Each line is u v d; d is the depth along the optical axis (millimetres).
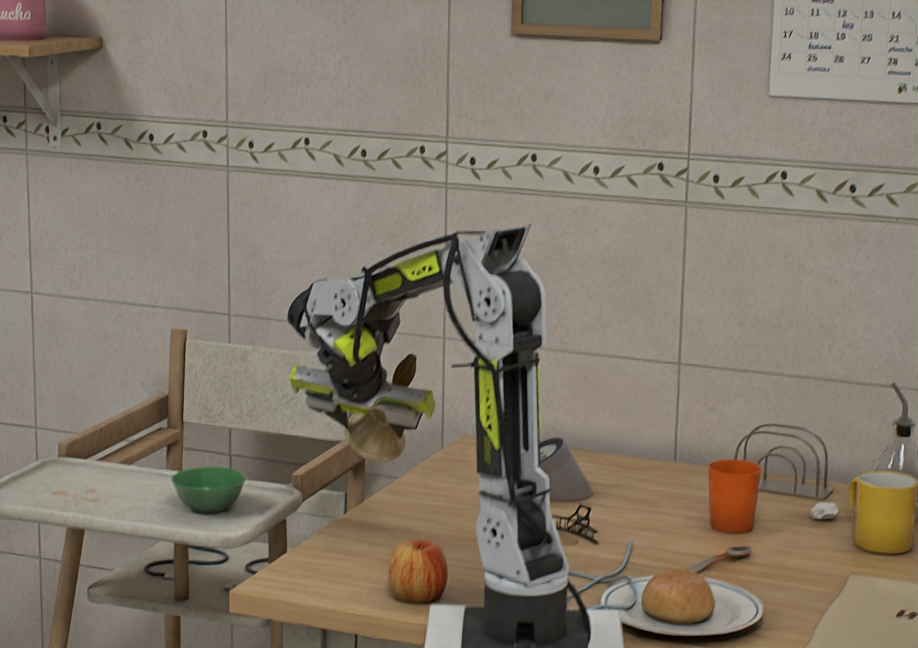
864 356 2941
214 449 3411
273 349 3171
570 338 3115
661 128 2989
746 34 2910
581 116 3033
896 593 2492
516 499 2150
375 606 2421
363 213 3209
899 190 2871
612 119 3015
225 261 3327
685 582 2369
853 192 2897
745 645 2318
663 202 3011
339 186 3216
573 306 3102
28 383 3533
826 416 2982
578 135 3041
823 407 2980
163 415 3259
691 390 3055
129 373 3446
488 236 2126
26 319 3506
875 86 2850
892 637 2349
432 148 3139
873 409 2952
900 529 2635
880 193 2882
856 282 2923
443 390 3220
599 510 2810
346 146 3196
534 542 2196
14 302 3508
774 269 2966
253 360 3184
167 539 2660
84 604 3585
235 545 2641
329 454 2940
